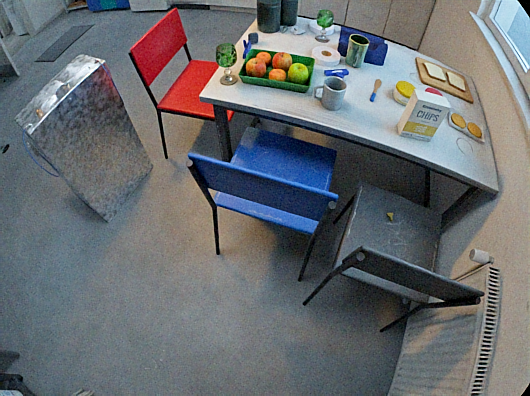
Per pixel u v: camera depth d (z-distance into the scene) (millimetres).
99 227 1572
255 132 1279
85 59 1049
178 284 1427
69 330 1276
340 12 2294
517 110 727
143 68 1181
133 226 1576
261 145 1245
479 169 846
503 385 451
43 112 900
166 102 1388
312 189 730
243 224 1578
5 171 1804
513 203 717
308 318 1342
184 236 1548
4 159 1869
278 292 1407
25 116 903
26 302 1325
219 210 1618
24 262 1448
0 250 1477
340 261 1007
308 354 1257
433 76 1042
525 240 605
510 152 774
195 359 1249
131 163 1549
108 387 1145
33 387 1068
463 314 748
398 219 1077
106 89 1126
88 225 1578
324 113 945
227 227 1571
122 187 1569
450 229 1200
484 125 957
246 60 1029
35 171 1784
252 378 1207
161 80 2159
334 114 944
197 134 1872
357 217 1085
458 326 747
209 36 2460
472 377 539
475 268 799
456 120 934
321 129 940
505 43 833
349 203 1269
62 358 1192
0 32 3417
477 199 996
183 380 1196
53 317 1301
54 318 1299
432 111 772
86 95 1038
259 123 1907
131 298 1385
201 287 1421
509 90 782
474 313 681
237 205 1115
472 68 1145
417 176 1712
